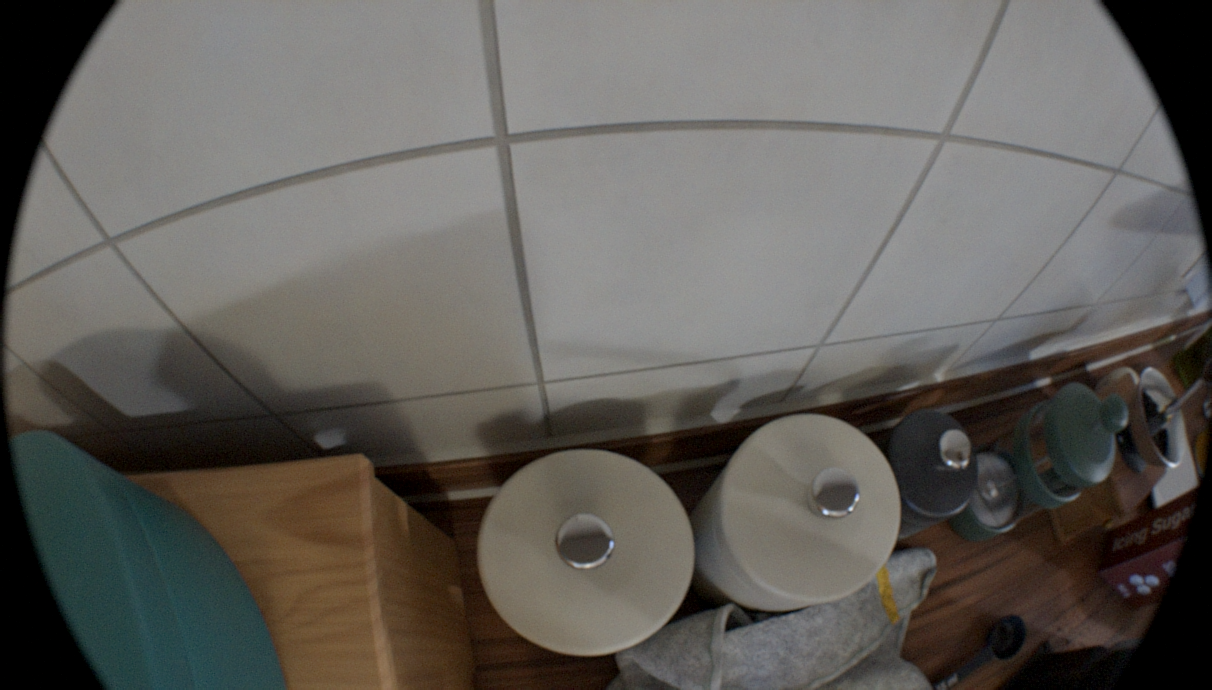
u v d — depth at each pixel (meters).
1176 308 0.400
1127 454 0.292
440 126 0.133
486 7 0.105
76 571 0.089
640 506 0.249
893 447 0.298
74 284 0.134
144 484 0.185
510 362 0.250
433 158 0.142
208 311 0.174
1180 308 0.406
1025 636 0.297
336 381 0.239
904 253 0.220
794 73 0.133
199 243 0.144
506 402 0.286
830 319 0.263
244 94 0.105
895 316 0.273
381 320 0.204
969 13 0.109
